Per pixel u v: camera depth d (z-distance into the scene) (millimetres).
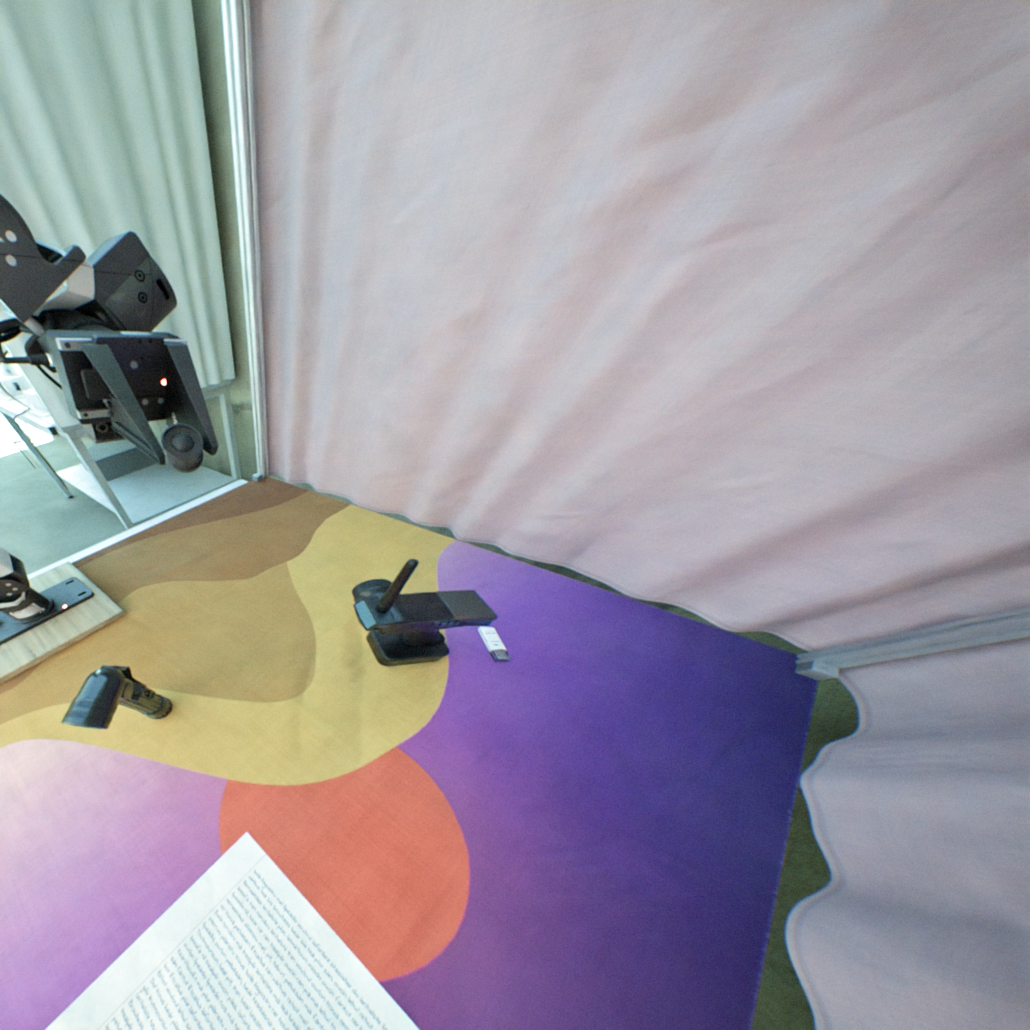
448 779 329
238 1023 235
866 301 233
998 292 209
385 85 299
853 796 271
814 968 223
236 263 1085
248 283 489
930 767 254
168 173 846
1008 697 269
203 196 919
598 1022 222
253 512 711
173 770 358
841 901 241
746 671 378
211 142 894
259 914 273
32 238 217
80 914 283
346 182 364
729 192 234
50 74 652
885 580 307
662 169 247
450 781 328
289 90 342
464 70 269
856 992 206
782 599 366
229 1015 238
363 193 358
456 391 440
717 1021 218
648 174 251
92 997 250
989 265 205
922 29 175
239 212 425
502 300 352
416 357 431
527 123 265
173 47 723
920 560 288
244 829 315
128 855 309
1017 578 273
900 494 276
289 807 325
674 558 407
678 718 350
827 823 275
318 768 347
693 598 430
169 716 402
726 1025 217
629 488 392
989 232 198
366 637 453
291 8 304
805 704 348
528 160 278
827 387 269
